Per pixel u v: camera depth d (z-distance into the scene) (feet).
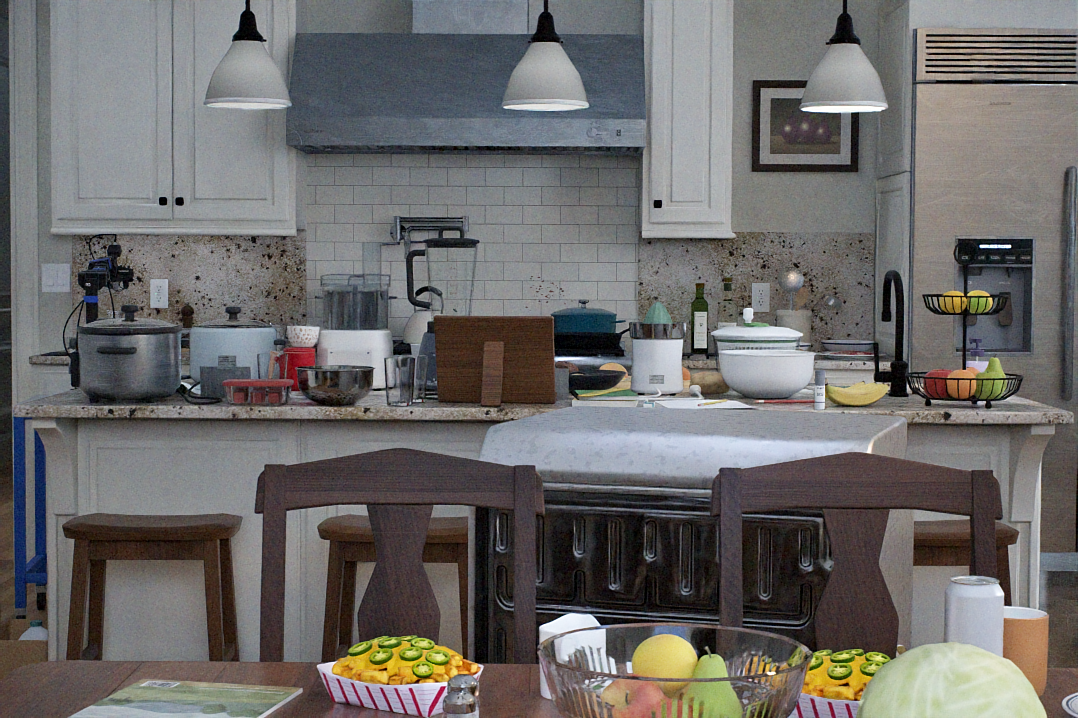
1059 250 22.317
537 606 11.402
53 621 16.179
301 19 24.021
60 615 16.238
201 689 7.373
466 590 14.700
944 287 22.352
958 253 22.327
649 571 11.138
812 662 7.028
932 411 15.122
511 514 11.389
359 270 24.662
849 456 9.127
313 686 7.512
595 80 22.983
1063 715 7.102
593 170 24.566
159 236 24.630
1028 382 22.403
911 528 12.413
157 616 16.171
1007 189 22.285
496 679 7.653
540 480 9.176
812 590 10.848
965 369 15.682
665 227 23.583
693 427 11.612
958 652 5.820
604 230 24.606
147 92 23.489
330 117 22.647
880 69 24.312
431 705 6.993
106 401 15.632
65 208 23.570
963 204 22.299
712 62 23.400
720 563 9.041
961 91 22.229
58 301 24.760
